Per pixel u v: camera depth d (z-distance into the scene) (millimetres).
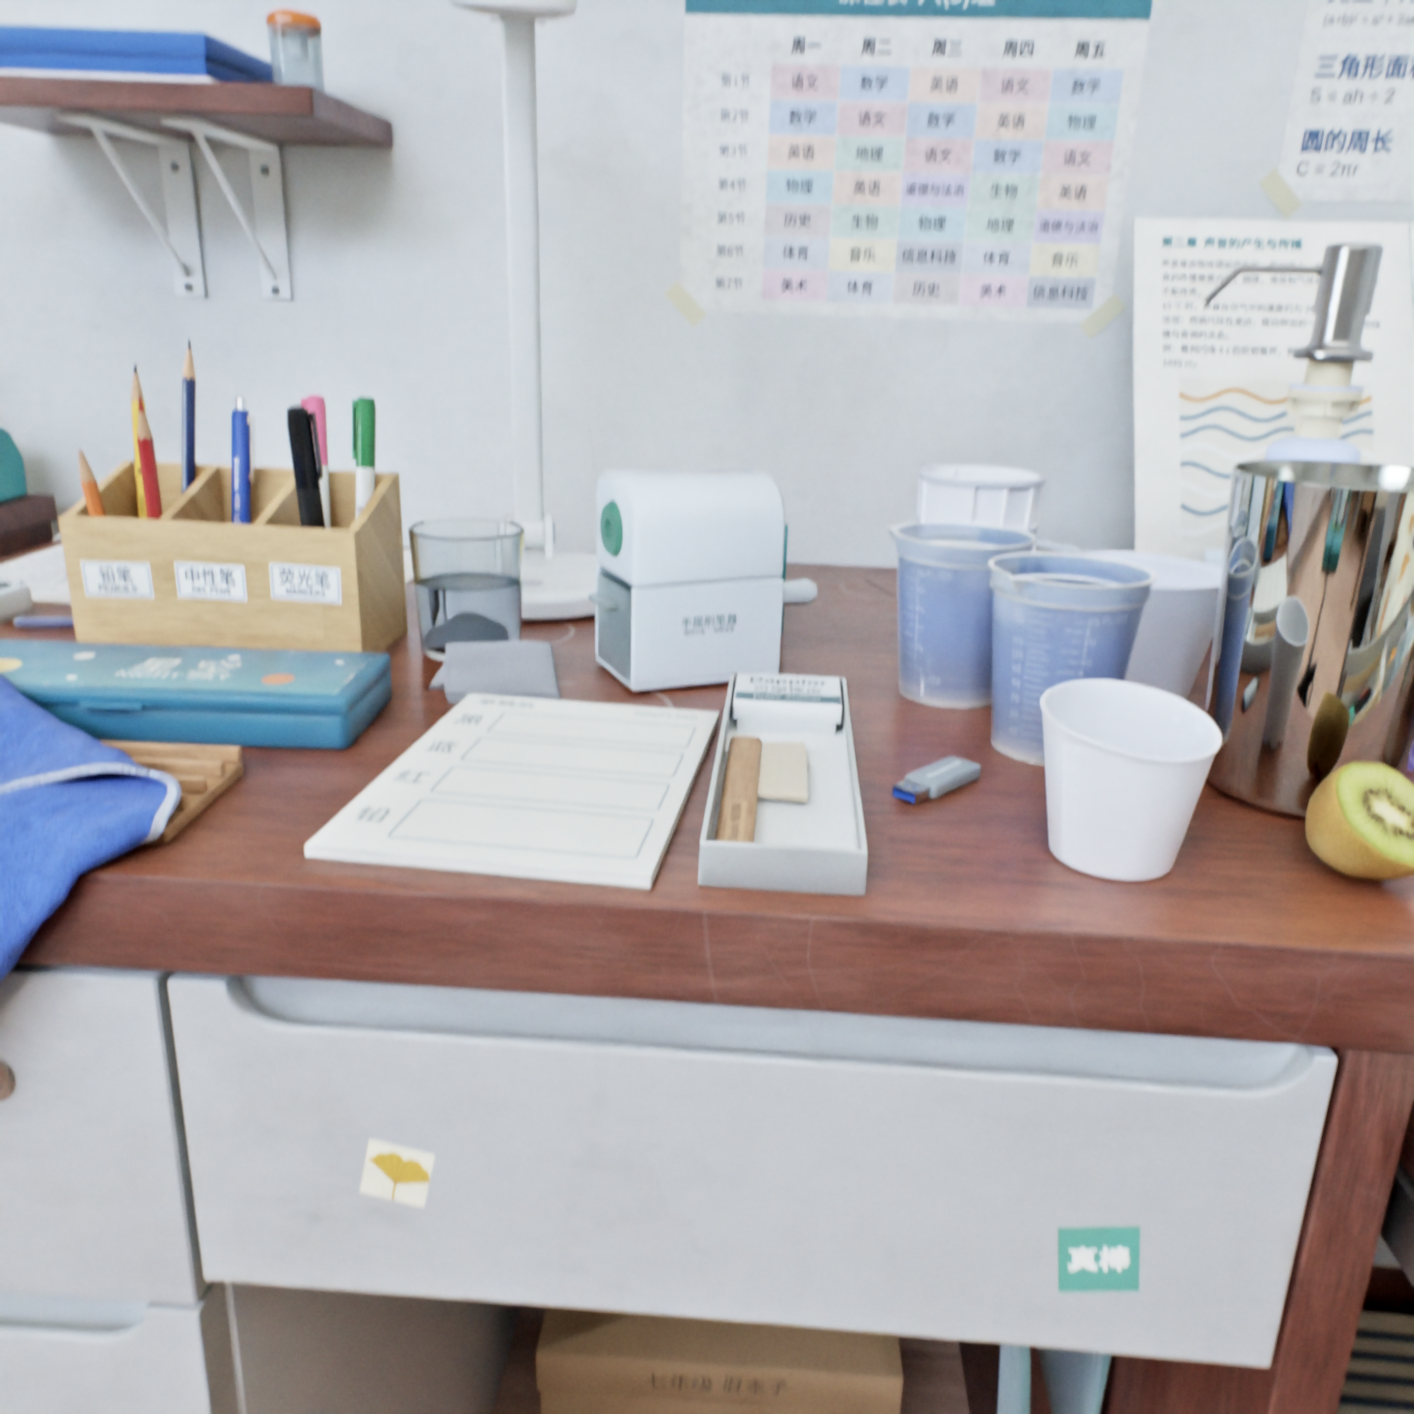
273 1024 450
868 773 541
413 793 490
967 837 479
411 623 763
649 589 623
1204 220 843
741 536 635
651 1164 457
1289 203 884
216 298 961
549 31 883
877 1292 469
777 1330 1035
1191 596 608
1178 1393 569
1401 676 477
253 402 985
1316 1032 413
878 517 979
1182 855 469
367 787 495
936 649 624
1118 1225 451
